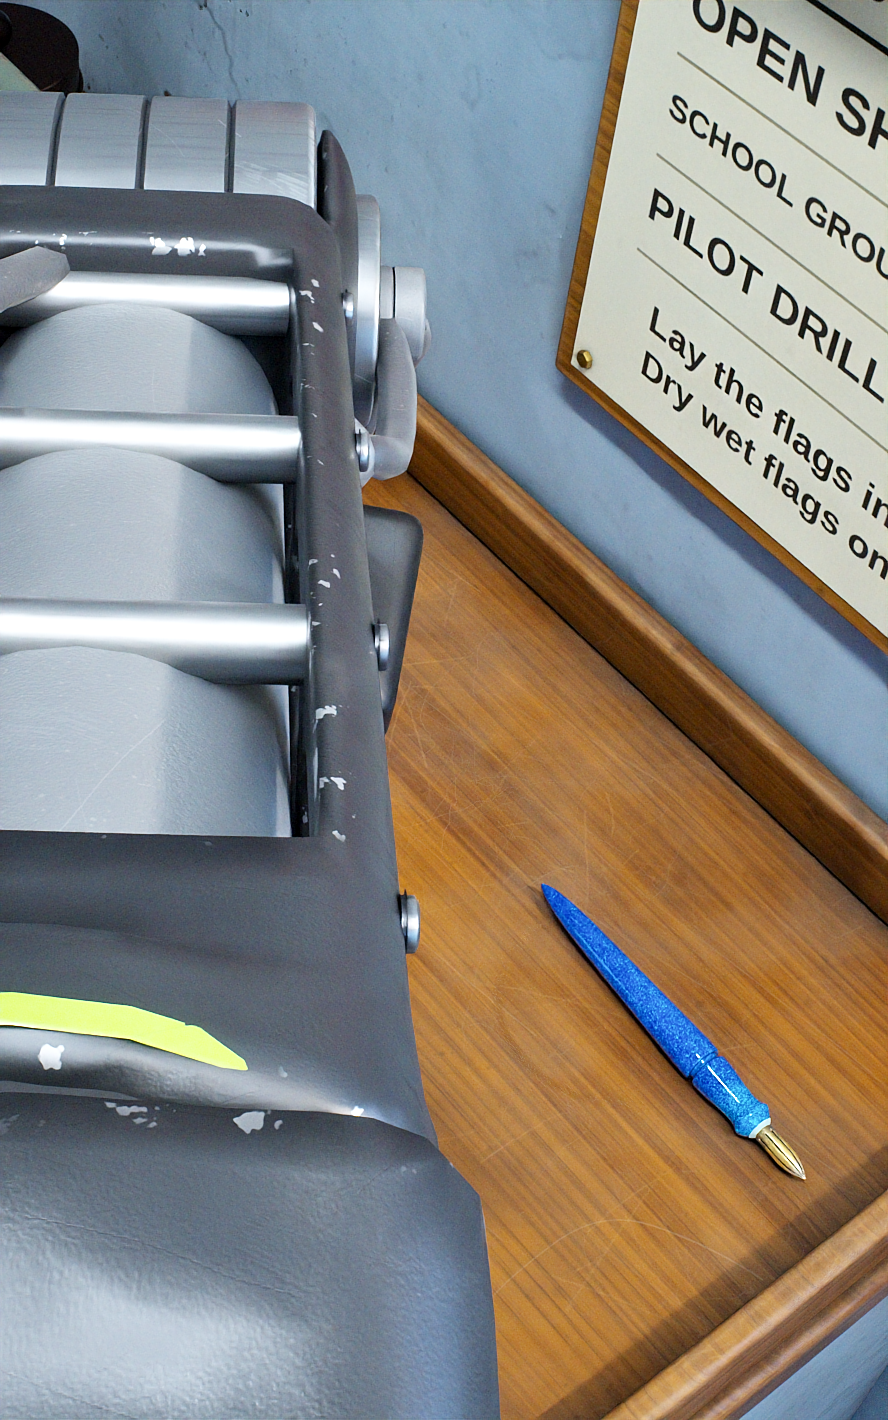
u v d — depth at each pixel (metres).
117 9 1.007
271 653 0.224
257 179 0.336
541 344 0.856
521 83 0.797
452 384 0.917
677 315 0.766
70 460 0.261
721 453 0.779
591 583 0.873
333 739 0.198
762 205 0.708
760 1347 0.670
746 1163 0.740
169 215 0.313
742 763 0.841
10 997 0.154
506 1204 0.721
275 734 0.235
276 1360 0.134
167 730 0.214
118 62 1.028
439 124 0.848
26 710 0.212
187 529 0.252
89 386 0.279
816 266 0.700
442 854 0.816
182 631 0.224
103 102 0.348
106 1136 0.143
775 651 0.819
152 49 0.997
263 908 0.174
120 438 0.264
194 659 0.224
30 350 0.297
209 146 0.339
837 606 0.764
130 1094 0.153
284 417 0.268
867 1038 0.779
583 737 0.861
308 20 0.888
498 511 0.904
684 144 0.725
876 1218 0.691
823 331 0.710
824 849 0.822
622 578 0.879
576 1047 0.765
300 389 0.268
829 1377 0.865
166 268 0.307
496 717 0.863
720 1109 0.746
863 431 0.715
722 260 0.735
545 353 0.856
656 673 0.862
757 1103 0.741
